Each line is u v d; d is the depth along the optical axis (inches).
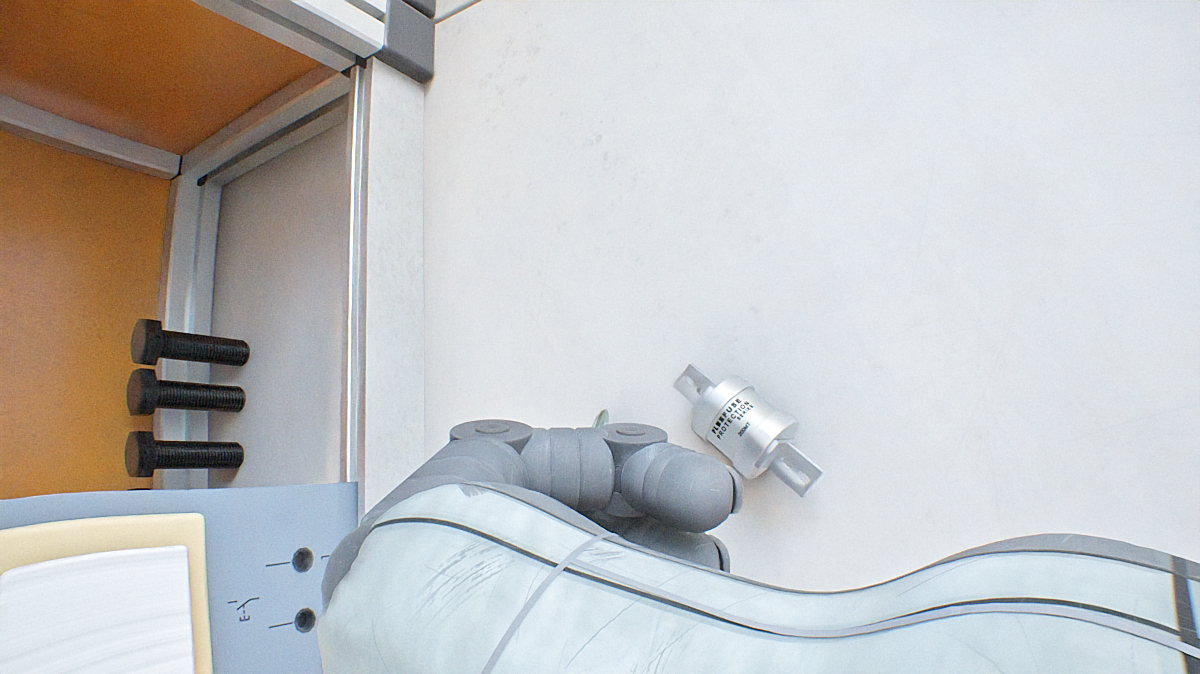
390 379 13.67
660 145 11.94
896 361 9.45
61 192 16.53
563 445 5.78
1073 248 8.29
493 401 13.38
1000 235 8.85
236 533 10.69
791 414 10.17
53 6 12.63
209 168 18.97
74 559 7.98
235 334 18.89
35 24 13.15
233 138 17.43
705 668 2.39
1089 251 8.17
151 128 17.21
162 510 9.62
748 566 10.26
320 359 16.54
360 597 3.21
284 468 16.89
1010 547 2.31
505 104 14.10
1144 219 7.86
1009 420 8.56
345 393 13.42
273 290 18.03
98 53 13.81
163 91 15.47
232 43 13.98
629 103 12.40
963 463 8.82
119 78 14.71
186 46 13.80
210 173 19.81
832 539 9.65
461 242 14.35
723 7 11.56
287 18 12.54
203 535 9.89
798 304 10.30
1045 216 8.52
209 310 19.68
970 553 2.39
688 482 5.30
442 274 14.55
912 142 9.62
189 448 16.53
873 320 9.68
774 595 2.71
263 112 16.63
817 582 9.69
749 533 10.31
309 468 16.32
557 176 13.13
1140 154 7.96
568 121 13.14
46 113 16.05
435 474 4.68
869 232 9.84
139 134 17.44
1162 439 7.54
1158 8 8.13
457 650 2.80
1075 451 8.04
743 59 11.25
